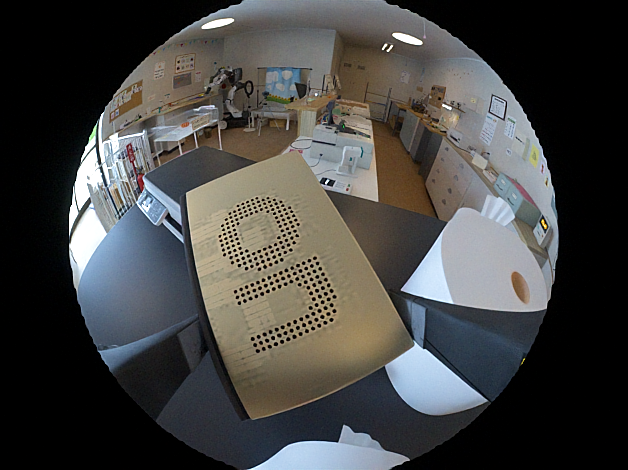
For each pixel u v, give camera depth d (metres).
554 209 0.580
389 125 5.557
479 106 1.657
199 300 0.085
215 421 0.238
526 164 1.011
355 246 0.097
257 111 3.732
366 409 0.289
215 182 0.117
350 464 0.109
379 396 0.309
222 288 0.087
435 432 0.221
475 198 1.436
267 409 0.063
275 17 1.978
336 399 0.305
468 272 0.240
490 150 1.634
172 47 1.833
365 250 0.582
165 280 0.435
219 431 0.223
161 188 0.427
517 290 0.248
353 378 0.070
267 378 0.070
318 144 1.118
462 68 1.895
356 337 0.078
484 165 1.432
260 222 0.103
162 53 1.704
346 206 0.723
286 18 2.087
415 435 0.230
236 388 0.067
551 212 0.659
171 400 0.240
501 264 0.255
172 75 2.443
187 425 0.208
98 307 0.313
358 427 0.261
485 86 1.419
